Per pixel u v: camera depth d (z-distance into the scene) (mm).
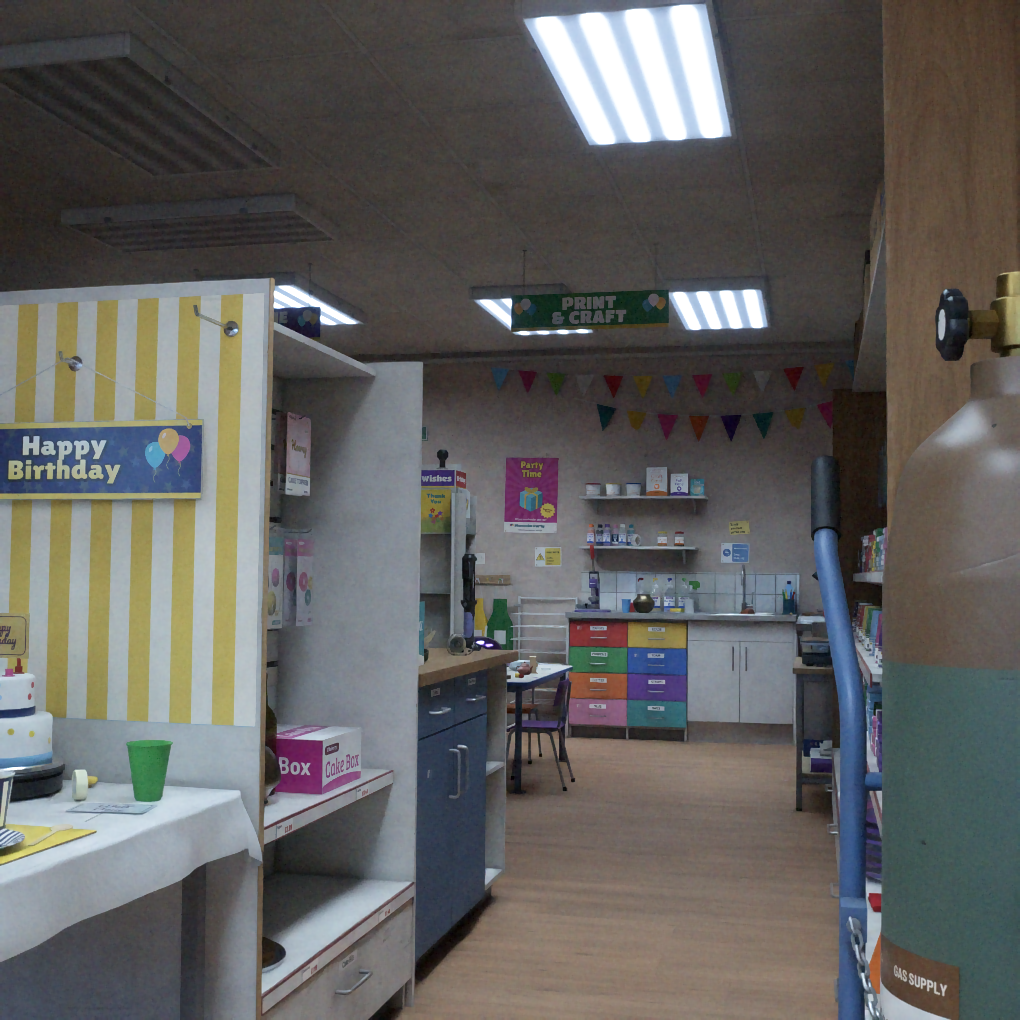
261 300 2563
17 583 2657
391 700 3523
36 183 5880
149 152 5211
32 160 5547
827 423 9591
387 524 3551
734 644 9102
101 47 4221
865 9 3981
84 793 2333
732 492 9735
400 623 3528
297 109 4920
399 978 3364
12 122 5070
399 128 5125
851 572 6346
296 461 3391
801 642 6657
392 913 3296
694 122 4805
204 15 4081
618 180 5773
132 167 5642
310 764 3106
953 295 1081
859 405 6378
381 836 3509
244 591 2539
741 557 9692
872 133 5105
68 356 2656
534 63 4453
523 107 4879
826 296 8095
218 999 2510
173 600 2574
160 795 2360
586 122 4822
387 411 3568
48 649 2632
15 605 2655
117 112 4752
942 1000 988
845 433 6386
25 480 2628
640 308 6873
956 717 991
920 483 1047
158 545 2587
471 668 4069
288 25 4155
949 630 999
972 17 1544
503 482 10146
